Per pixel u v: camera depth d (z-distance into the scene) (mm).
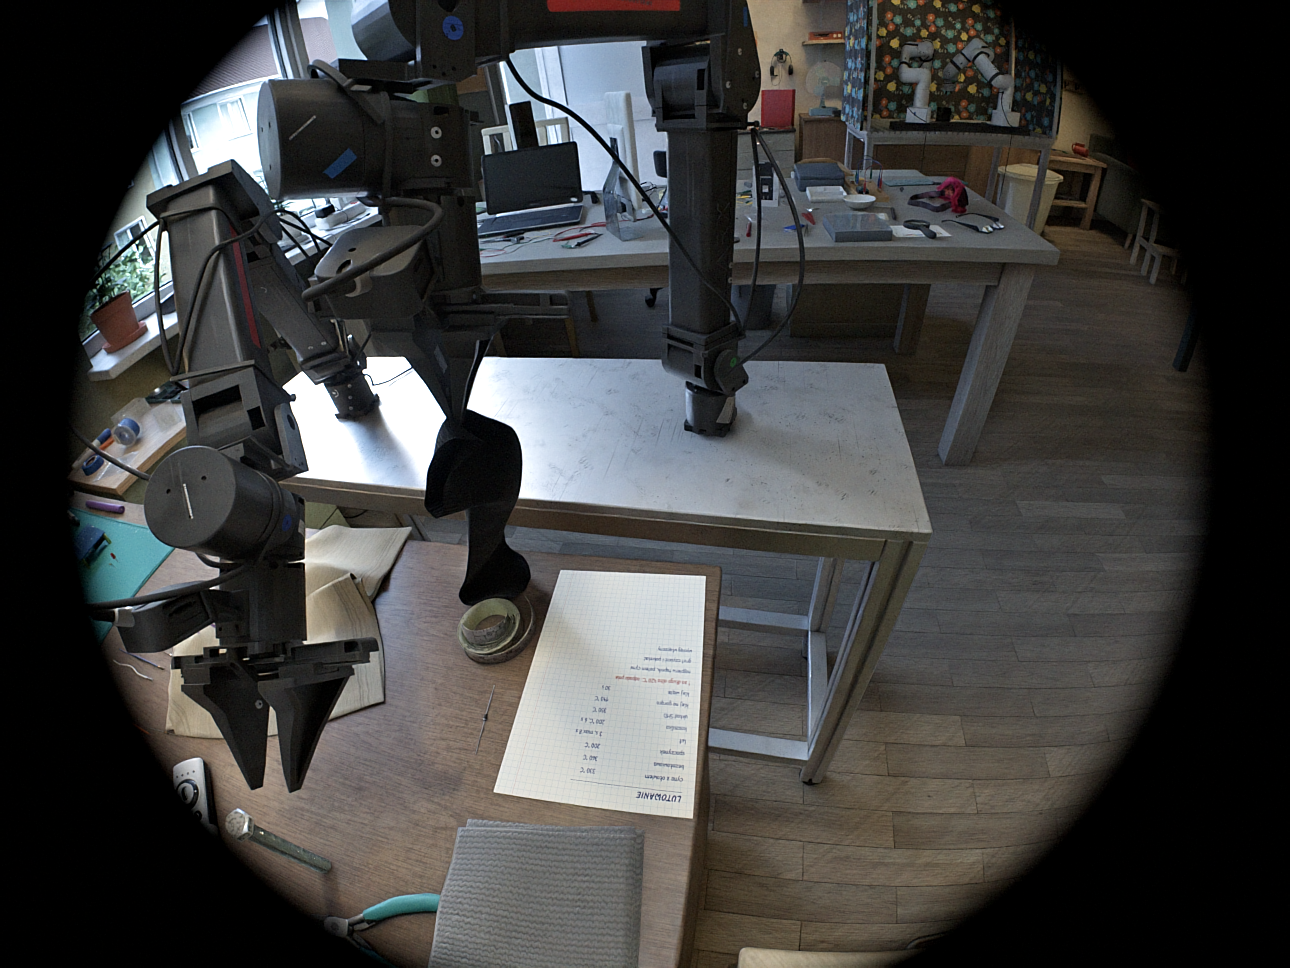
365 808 344
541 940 267
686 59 379
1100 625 1111
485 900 282
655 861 306
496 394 746
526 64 3814
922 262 1254
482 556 454
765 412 637
